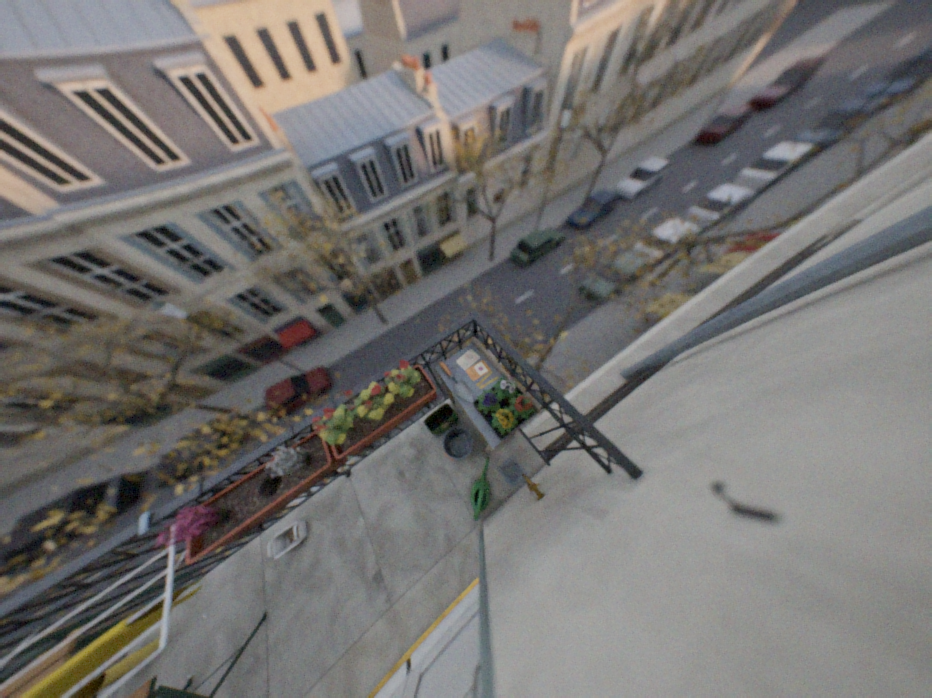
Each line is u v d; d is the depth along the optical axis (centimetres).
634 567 43.0
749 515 38.2
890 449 36.8
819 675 24.3
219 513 79.0
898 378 47.0
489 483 153.6
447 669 99.0
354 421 92.1
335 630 130.7
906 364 49.1
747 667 26.7
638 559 43.8
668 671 29.8
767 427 53.0
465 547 139.2
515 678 41.9
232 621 139.4
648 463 69.4
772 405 58.6
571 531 65.4
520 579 63.2
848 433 42.0
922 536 28.3
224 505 83.3
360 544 146.8
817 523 33.2
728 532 38.2
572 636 40.4
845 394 49.7
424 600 130.9
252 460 82.6
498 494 150.0
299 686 124.2
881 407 43.3
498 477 154.7
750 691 25.6
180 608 146.1
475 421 98.2
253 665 130.2
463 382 106.7
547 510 88.6
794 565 30.9
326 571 142.9
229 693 127.5
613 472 78.9
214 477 81.5
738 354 102.4
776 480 41.1
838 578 28.3
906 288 74.7
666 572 38.7
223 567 152.0
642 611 36.3
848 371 55.2
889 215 179.8
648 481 61.7
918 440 36.3
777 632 27.4
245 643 126.1
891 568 27.3
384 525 149.8
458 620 120.4
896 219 157.6
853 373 53.8
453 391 106.4
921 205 154.7
